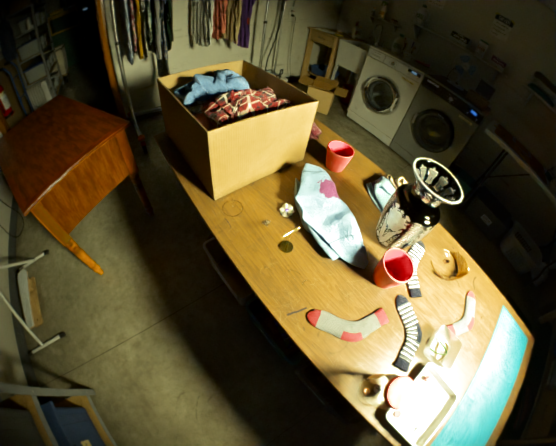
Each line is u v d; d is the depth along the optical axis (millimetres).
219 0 1359
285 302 600
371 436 904
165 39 1339
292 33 2516
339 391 476
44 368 745
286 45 2629
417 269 718
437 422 405
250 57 2483
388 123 2366
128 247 1364
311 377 1060
